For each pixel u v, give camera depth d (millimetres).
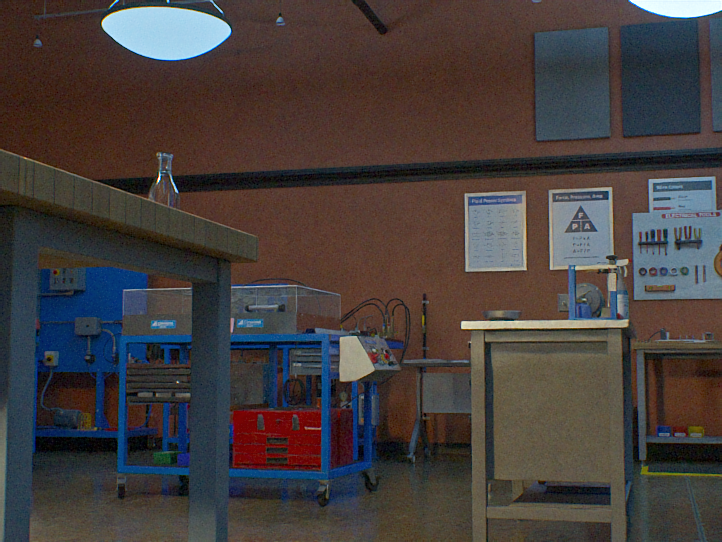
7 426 1177
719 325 8462
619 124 8816
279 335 5647
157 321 5896
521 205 8961
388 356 5884
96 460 8331
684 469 7466
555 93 8930
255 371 6218
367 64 9446
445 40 9277
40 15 9502
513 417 3952
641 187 8721
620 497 3774
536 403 3935
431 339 9063
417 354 9083
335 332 5900
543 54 8987
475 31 9214
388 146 9324
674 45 8709
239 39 9797
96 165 10065
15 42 10427
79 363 9417
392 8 9433
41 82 10308
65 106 10213
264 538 4397
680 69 8678
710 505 5520
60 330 9497
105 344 9165
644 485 6507
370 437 6185
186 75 9905
